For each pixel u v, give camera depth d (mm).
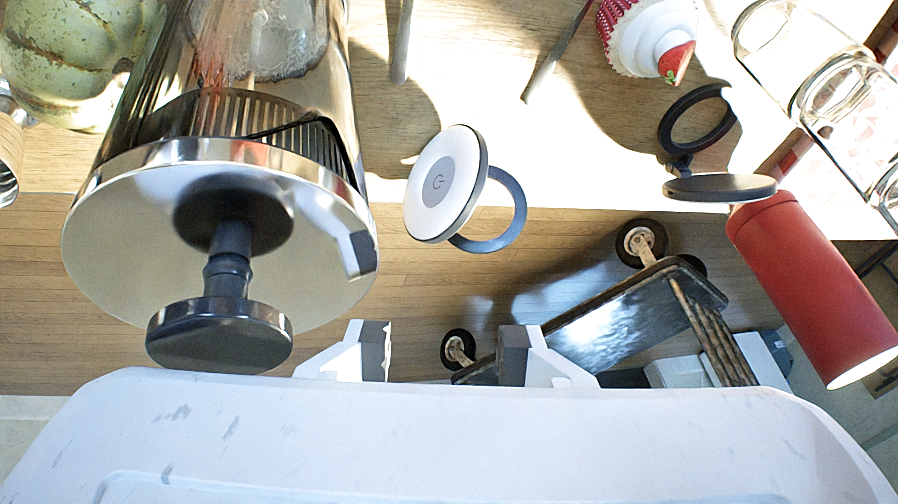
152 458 99
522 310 2281
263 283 167
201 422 111
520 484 96
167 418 112
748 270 2402
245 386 124
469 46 350
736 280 2466
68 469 94
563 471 99
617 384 3467
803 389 3047
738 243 478
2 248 1406
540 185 482
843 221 632
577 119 422
